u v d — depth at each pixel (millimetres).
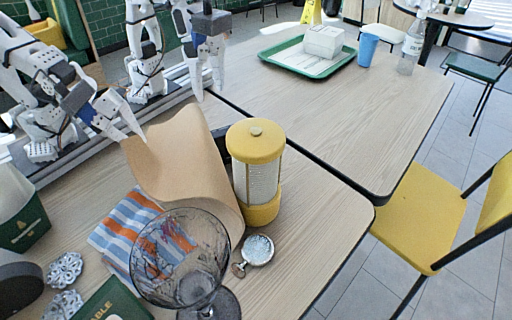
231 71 804
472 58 1881
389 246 710
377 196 459
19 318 294
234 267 363
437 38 3472
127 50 3021
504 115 2139
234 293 336
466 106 2224
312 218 424
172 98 654
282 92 713
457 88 2493
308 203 446
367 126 610
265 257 362
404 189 865
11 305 288
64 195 443
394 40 2049
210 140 411
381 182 482
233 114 632
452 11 1814
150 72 525
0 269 273
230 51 926
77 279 335
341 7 4395
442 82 821
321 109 656
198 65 389
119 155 524
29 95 361
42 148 443
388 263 1144
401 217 779
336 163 517
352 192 464
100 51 2886
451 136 1866
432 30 1868
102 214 418
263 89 723
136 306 283
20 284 282
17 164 434
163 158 454
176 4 345
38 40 340
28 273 286
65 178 474
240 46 963
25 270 286
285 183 478
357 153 540
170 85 642
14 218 328
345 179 494
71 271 343
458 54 1929
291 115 633
